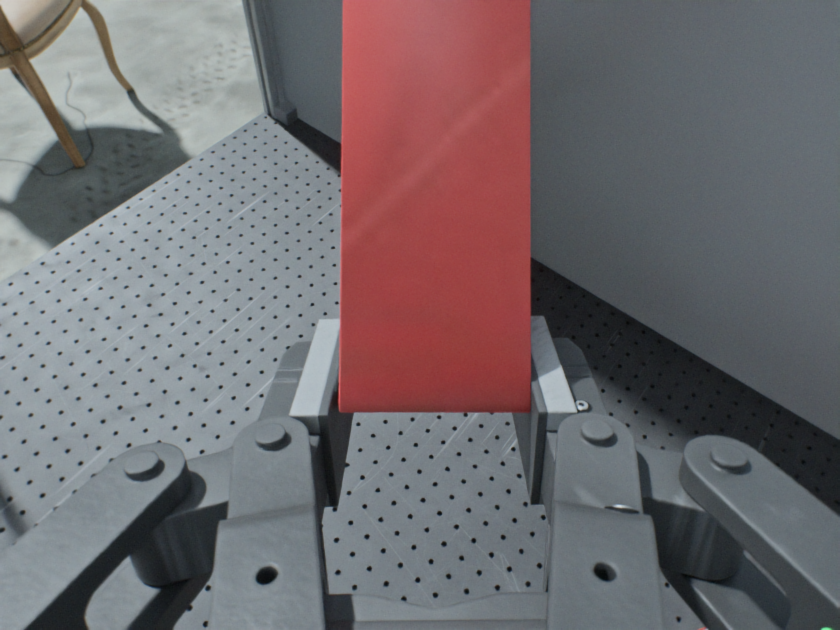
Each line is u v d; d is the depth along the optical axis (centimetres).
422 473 76.0
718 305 79.4
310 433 10.7
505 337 11.2
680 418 82.1
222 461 10.1
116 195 198.2
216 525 9.5
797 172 62.0
